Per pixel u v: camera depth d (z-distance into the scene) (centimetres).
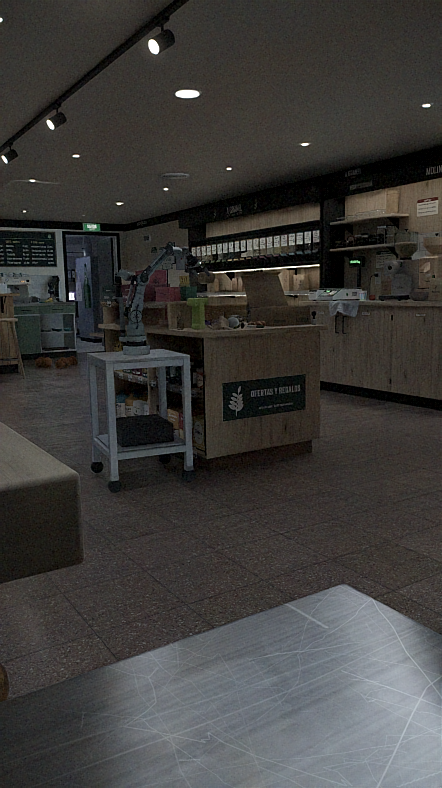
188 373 333.3
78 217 1027.4
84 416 535.2
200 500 312.8
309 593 214.5
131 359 319.9
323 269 665.8
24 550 25.0
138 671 18.9
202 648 20.1
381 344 567.8
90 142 523.2
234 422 362.6
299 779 14.6
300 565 236.5
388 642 20.2
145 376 420.3
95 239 1601.0
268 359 369.8
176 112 441.5
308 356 385.6
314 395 392.1
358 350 593.0
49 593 218.4
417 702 17.2
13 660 178.7
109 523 284.0
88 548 256.5
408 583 220.3
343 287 681.9
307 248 687.7
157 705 17.3
